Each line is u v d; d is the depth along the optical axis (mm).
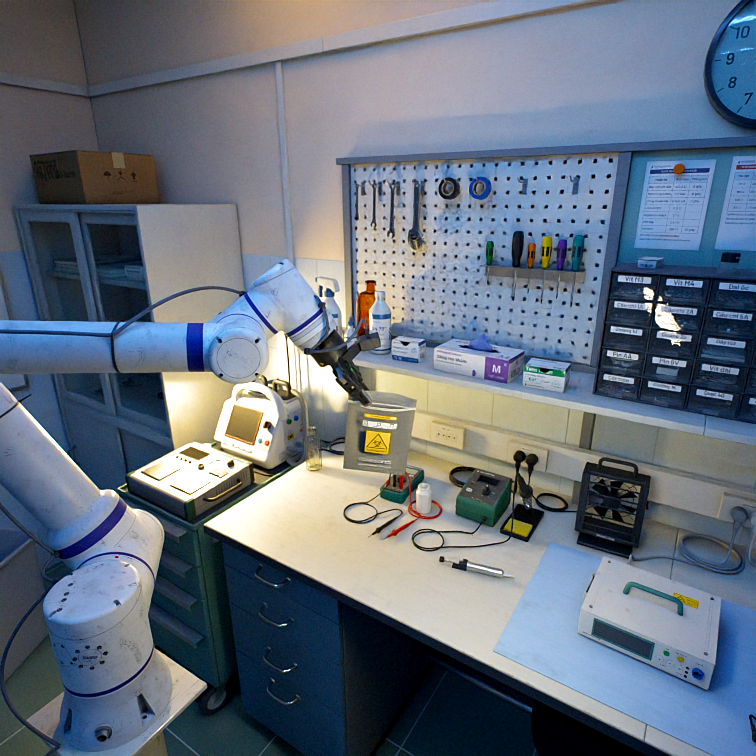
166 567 1695
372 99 1664
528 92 1409
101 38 2286
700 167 1219
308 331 1014
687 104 1229
